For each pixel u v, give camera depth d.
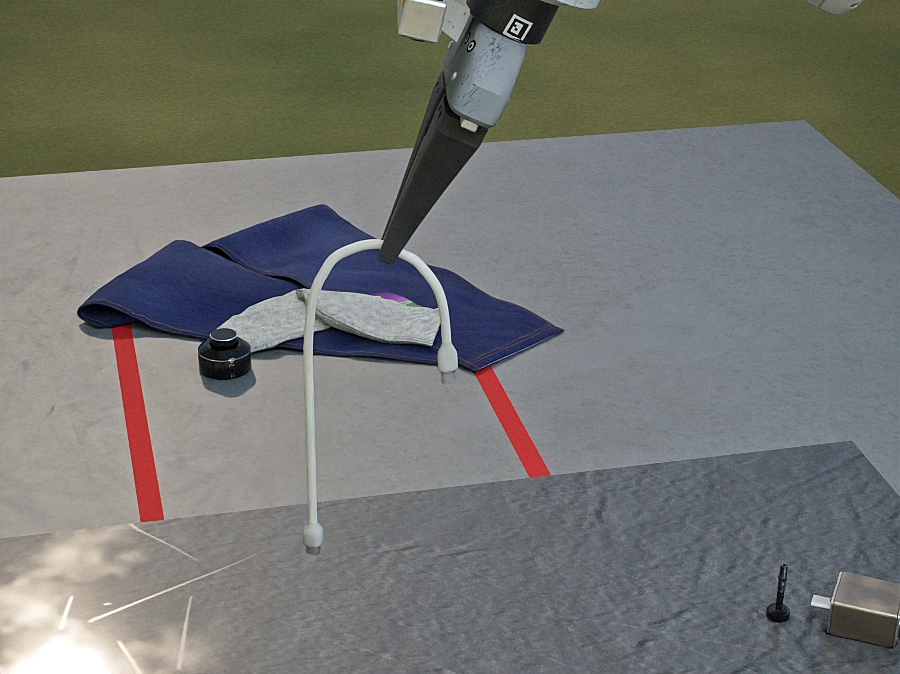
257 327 1.684
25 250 1.865
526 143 2.173
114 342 1.678
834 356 1.675
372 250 1.863
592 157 2.134
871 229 1.950
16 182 2.035
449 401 1.585
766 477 1.472
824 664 1.246
